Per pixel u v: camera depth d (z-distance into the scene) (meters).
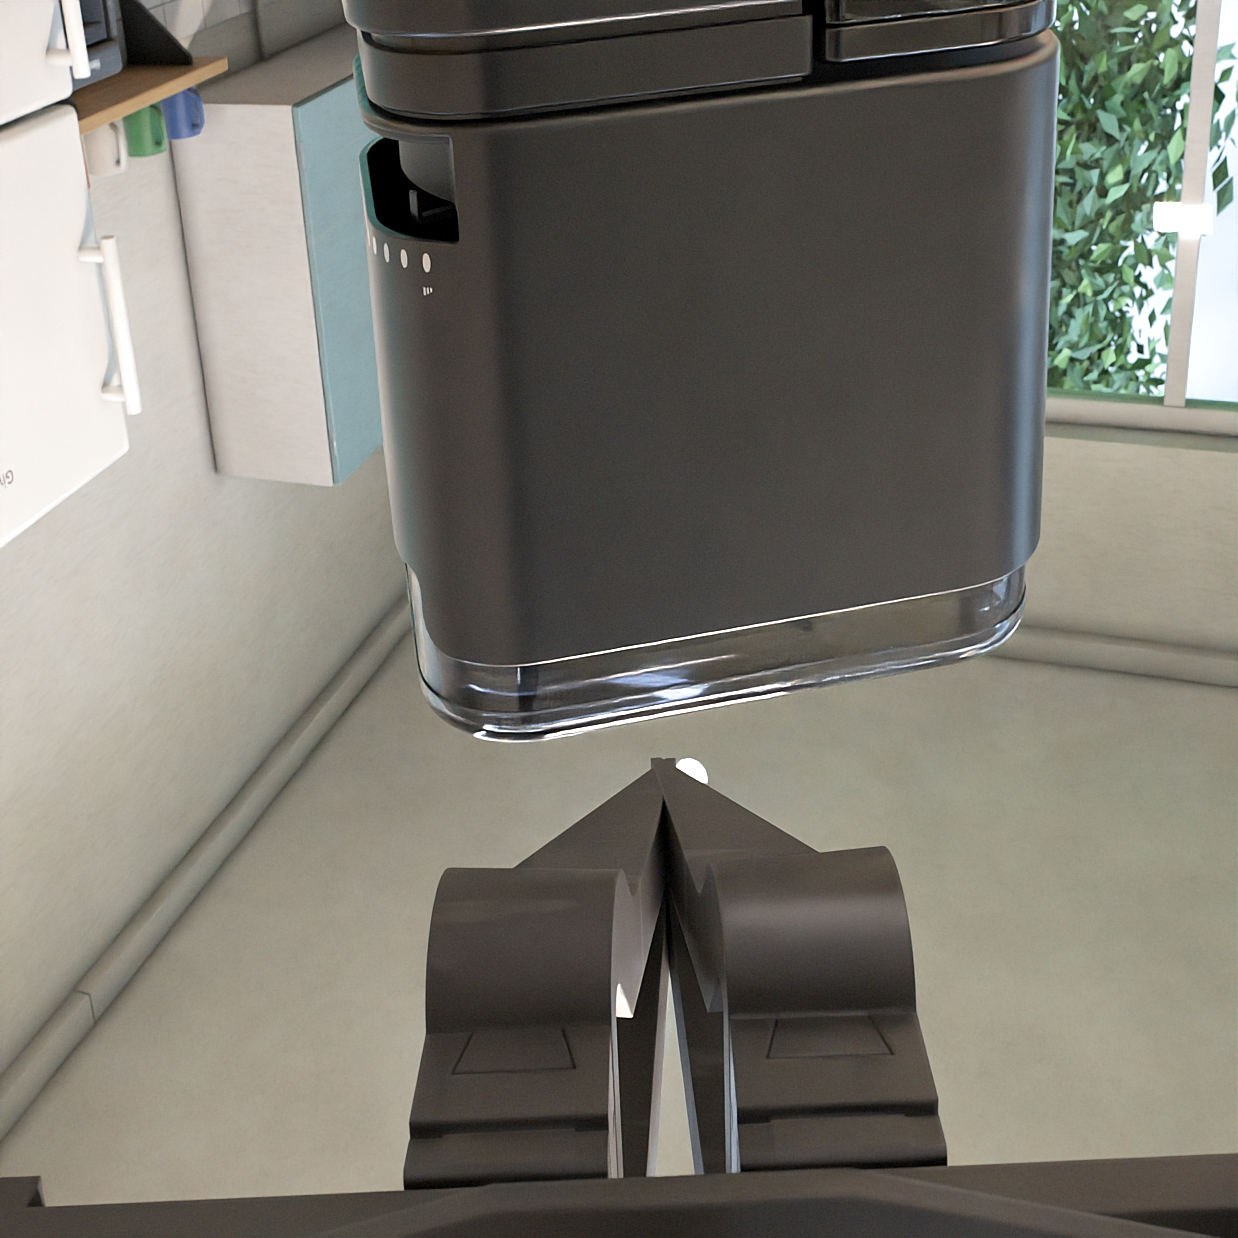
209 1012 3.327
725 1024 0.156
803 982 0.153
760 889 0.157
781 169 0.370
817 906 0.155
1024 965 3.285
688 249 0.372
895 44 0.368
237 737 3.852
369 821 3.854
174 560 3.541
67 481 2.227
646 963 0.205
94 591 3.276
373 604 4.491
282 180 3.328
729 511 0.396
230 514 3.745
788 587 0.407
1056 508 4.140
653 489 0.390
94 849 3.343
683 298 0.376
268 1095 3.117
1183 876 3.487
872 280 0.384
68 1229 0.137
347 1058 3.188
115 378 2.313
